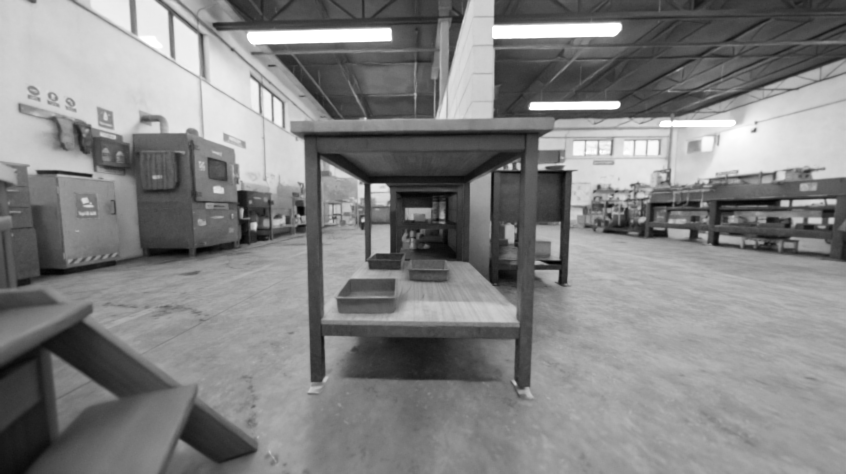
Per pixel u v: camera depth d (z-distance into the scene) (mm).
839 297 1870
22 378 477
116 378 559
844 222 3070
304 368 1044
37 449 517
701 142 10094
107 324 1444
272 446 698
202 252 3948
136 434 473
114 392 559
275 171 7055
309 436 729
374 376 994
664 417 792
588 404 848
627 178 11881
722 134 9958
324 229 8739
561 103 7865
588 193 11945
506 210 2225
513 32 4600
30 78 2533
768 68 7514
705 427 755
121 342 571
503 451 683
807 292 1987
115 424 495
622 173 11873
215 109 4918
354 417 796
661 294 1954
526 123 806
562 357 1120
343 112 10981
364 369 1038
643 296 1910
